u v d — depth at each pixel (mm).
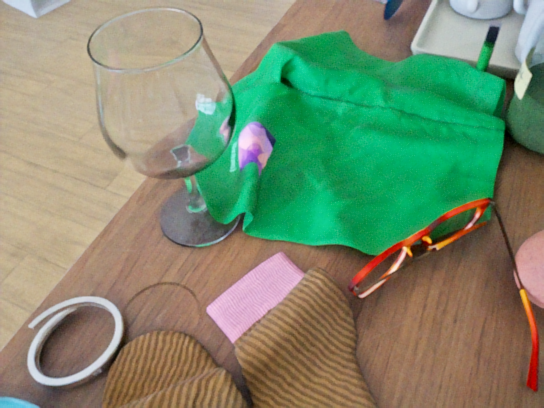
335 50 536
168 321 349
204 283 368
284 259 372
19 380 327
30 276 1385
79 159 1695
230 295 354
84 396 318
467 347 323
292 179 426
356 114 470
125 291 368
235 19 2257
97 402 314
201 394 279
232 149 454
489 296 347
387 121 453
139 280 373
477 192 407
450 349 323
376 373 316
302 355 313
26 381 327
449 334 330
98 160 1685
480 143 428
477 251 372
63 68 2077
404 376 313
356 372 312
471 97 470
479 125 443
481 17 574
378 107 462
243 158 419
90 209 1539
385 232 385
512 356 318
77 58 2121
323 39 535
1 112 1900
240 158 427
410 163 432
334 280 334
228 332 337
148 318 352
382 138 438
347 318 332
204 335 340
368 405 298
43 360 336
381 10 615
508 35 554
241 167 421
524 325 331
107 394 312
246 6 2331
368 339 331
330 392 305
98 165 1669
